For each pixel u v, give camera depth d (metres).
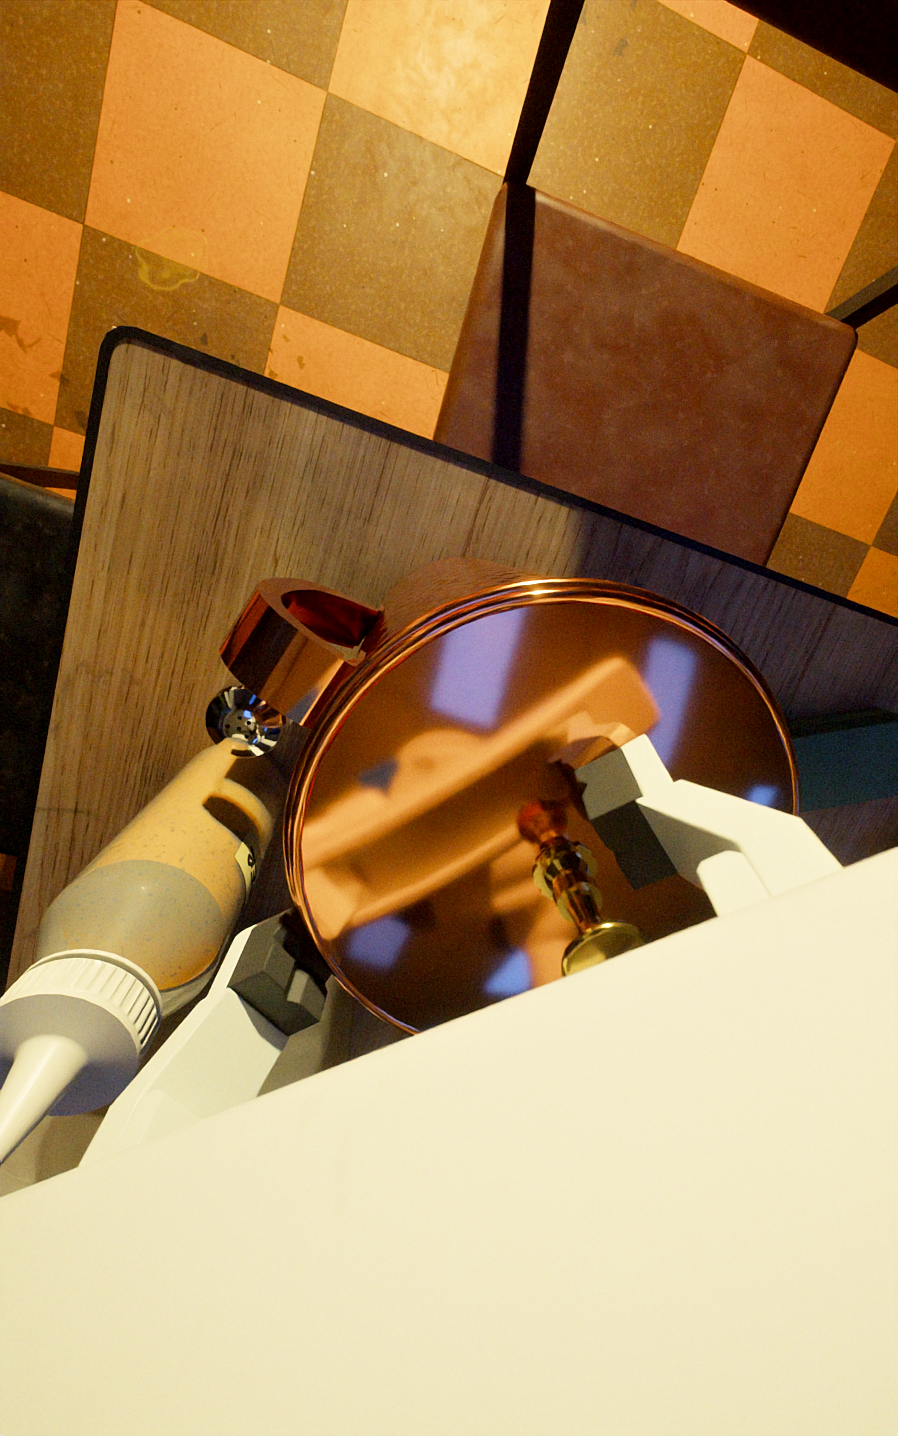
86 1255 0.061
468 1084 0.052
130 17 0.786
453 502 0.290
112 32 0.788
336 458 0.279
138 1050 0.158
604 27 0.847
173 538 0.280
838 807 0.367
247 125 0.832
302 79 0.824
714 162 0.909
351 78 0.830
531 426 0.549
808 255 0.961
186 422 0.267
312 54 0.818
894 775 0.335
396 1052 0.061
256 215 0.862
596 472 0.567
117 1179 0.068
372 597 0.299
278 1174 0.056
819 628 0.332
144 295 0.873
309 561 0.290
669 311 0.535
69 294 0.863
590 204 0.906
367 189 0.868
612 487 0.573
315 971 0.116
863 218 0.955
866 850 0.379
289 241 0.875
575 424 0.553
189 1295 0.051
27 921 0.326
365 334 0.920
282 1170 0.056
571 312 0.526
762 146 0.911
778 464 0.585
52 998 0.149
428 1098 0.054
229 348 0.905
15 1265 0.066
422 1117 0.052
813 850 0.061
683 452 0.572
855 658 0.340
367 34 0.819
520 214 0.501
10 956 0.331
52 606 0.545
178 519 0.278
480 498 0.291
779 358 0.558
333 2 0.805
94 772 0.307
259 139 0.838
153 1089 0.092
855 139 0.923
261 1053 0.106
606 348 0.538
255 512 0.281
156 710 0.302
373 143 0.854
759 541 0.605
